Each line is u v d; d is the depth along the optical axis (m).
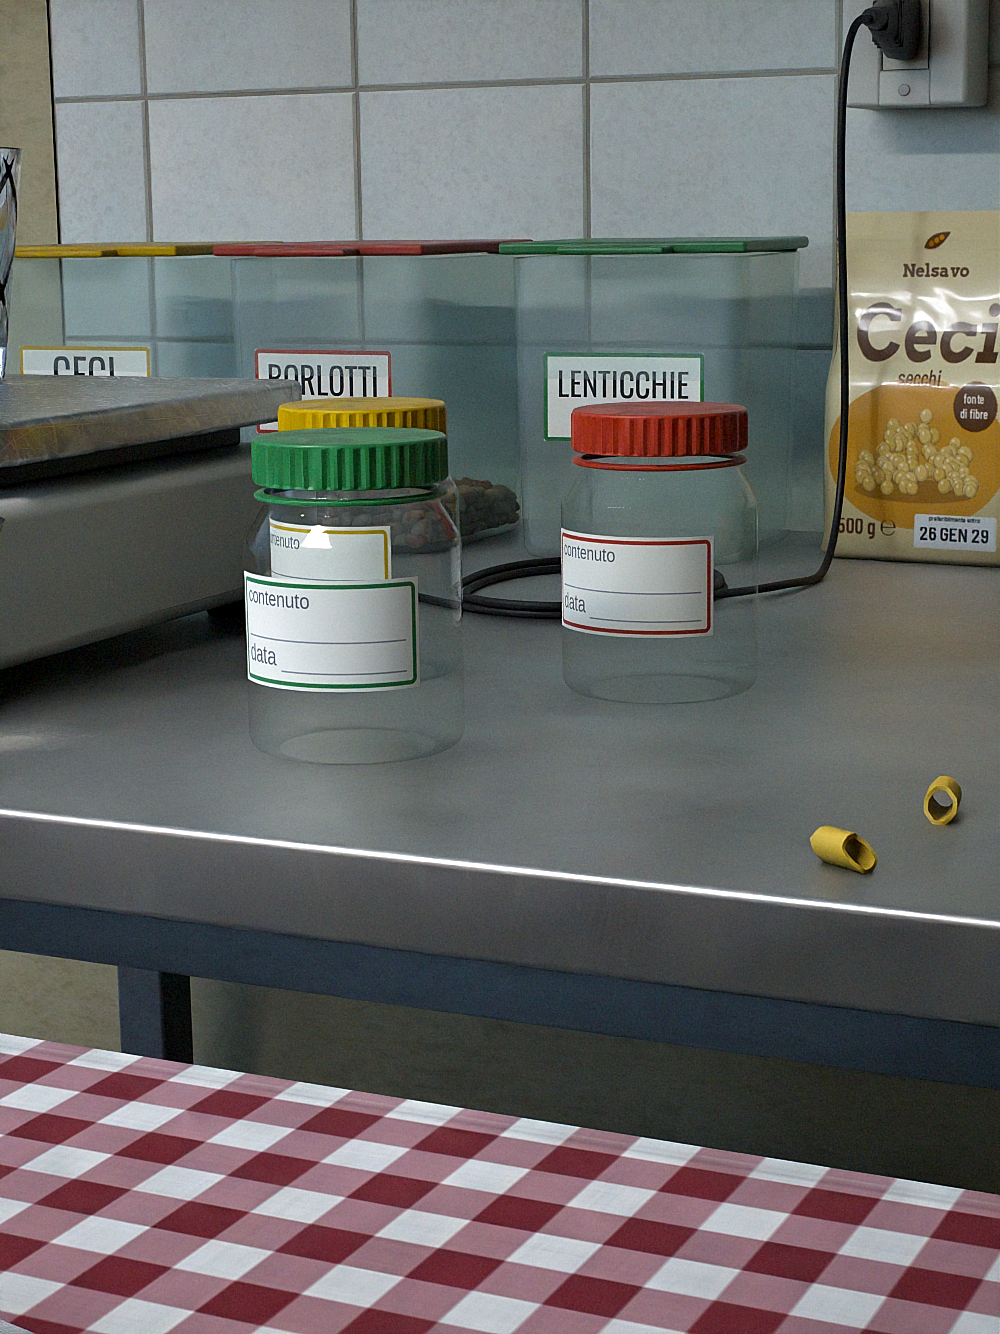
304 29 1.462
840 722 0.862
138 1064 0.585
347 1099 0.560
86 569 0.952
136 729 0.868
